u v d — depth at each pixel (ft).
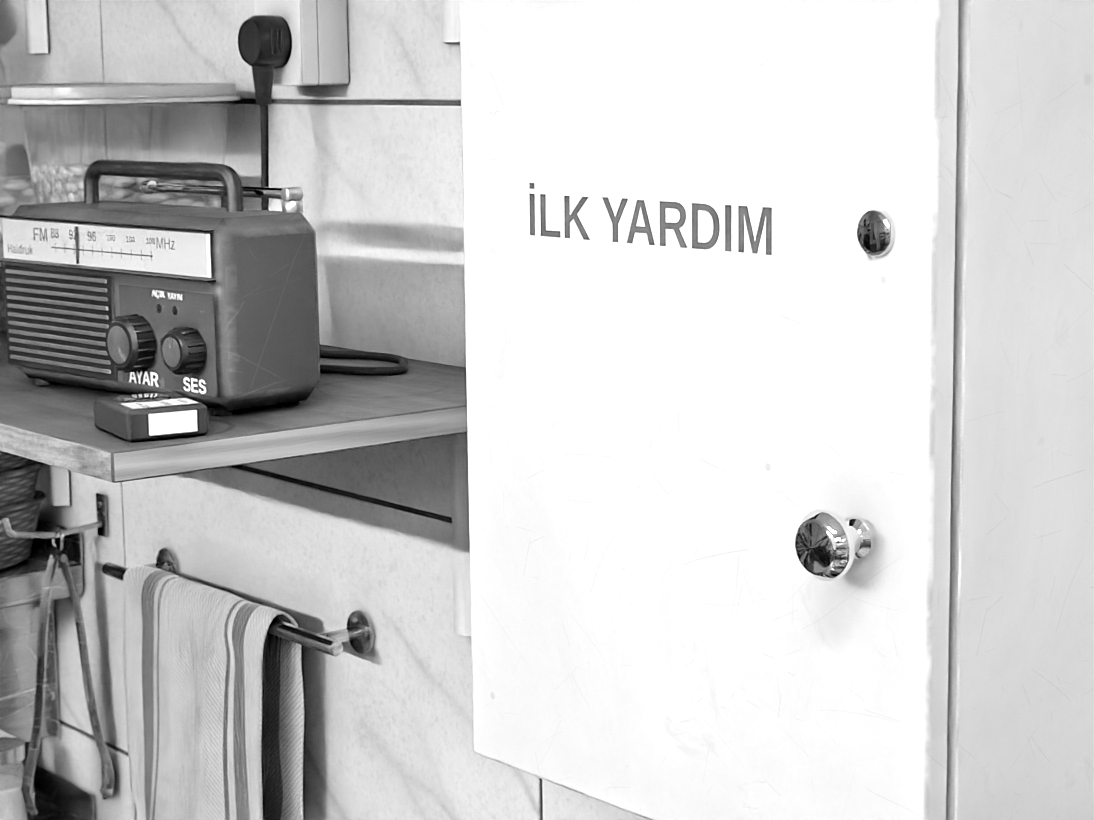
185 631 5.878
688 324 3.709
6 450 4.362
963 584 3.395
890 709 3.443
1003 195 3.350
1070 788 3.630
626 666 3.936
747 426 3.624
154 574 6.048
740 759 3.727
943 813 3.433
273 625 5.585
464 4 4.093
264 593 5.922
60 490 6.763
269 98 5.301
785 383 3.545
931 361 3.301
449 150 5.061
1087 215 3.485
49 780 7.072
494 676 4.251
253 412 4.460
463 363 5.108
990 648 3.455
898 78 3.289
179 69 5.969
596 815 4.903
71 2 6.414
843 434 3.457
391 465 5.384
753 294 3.580
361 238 5.378
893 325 3.350
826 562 3.372
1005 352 3.395
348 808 5.709
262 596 5.932
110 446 4.078
